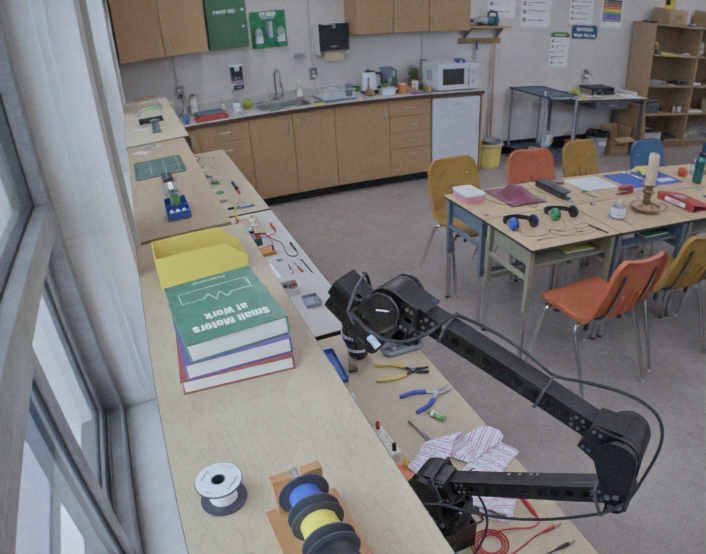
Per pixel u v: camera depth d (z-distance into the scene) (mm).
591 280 2977
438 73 5157
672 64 6817
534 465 2530
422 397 1504
